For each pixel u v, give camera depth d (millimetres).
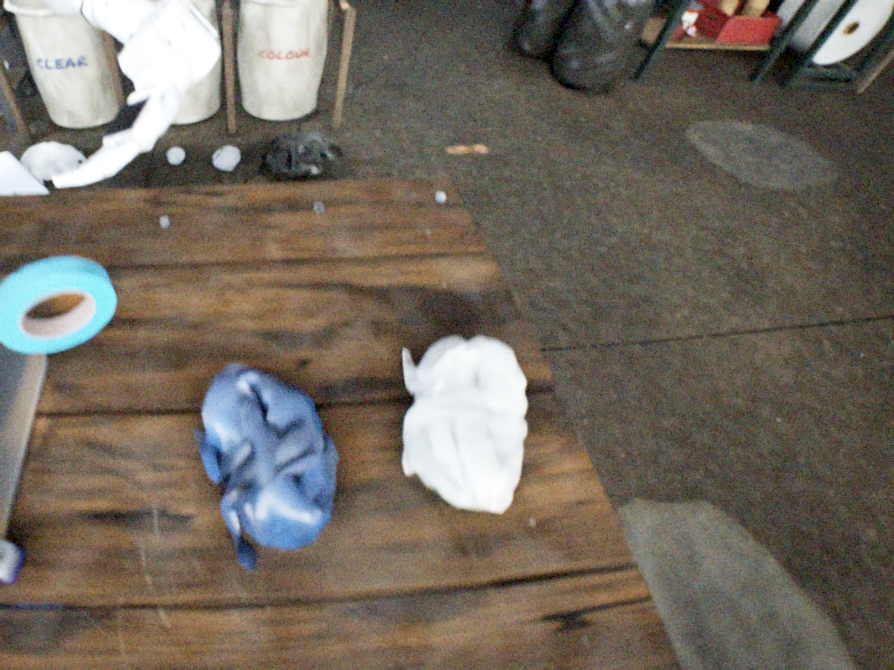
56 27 1810
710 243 1632
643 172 1919
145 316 564
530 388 493
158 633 352
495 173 1922
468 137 2099
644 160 1976
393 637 348
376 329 548
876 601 862
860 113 2268
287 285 595
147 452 454
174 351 531
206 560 389
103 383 504
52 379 507
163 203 703
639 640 335
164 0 614
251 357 525
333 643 347
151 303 578
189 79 612
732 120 2200
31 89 2444
